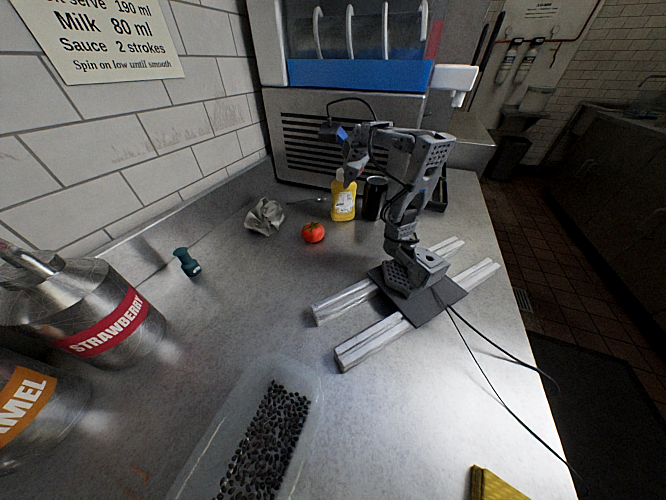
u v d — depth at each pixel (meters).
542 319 1.338
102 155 0.353
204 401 0.289
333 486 0.232
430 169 0.304
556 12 2.089
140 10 0.349
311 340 0.352
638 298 1.306
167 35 0.391
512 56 2.301
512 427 0.270
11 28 0.252
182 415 0.277
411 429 0.268
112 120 0.353
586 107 2.334
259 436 0.256
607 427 0.937
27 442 0.228
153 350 0.339
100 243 0.379
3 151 0.267
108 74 0.334
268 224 0.545
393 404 0.287
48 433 0.242
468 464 0.245
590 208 1.802
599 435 0.917
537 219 2.180
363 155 0.437
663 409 0.995
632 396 1.024
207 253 0.508
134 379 0.308
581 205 1.900
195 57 0.449
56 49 0.283
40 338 0.236
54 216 0.320
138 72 0.366
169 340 0.351
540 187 2.731
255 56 0.593
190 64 0.443
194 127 0.484
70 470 0.240
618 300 1.447
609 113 1.892
